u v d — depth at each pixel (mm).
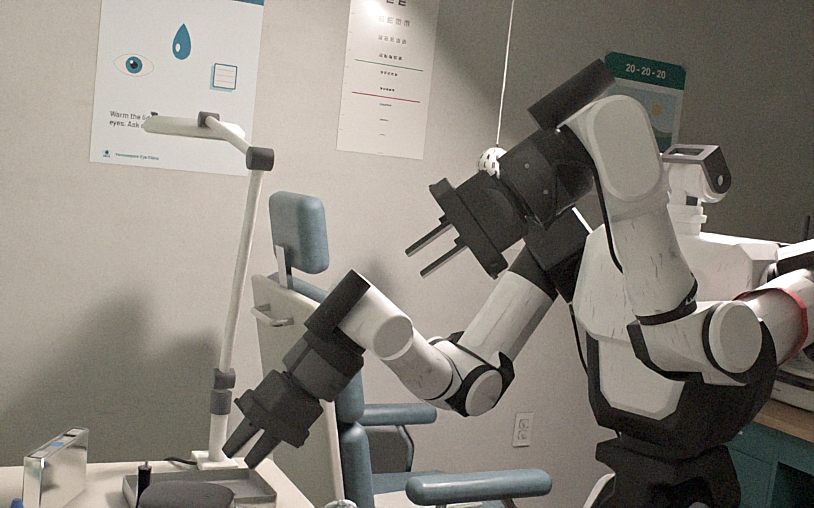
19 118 2174
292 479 2274
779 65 3300
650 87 3036
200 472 1342
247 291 2497
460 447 2888
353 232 2618
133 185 2319
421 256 2730
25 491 1132
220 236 2442
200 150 2384
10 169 2180
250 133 2439
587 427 3115
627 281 976
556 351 3009
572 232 1377
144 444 2423
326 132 2539
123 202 2314
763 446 2964
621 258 978
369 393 2713
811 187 3465
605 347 1278
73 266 2279
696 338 956
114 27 2243
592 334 1285
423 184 2699
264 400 1147
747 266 1160
